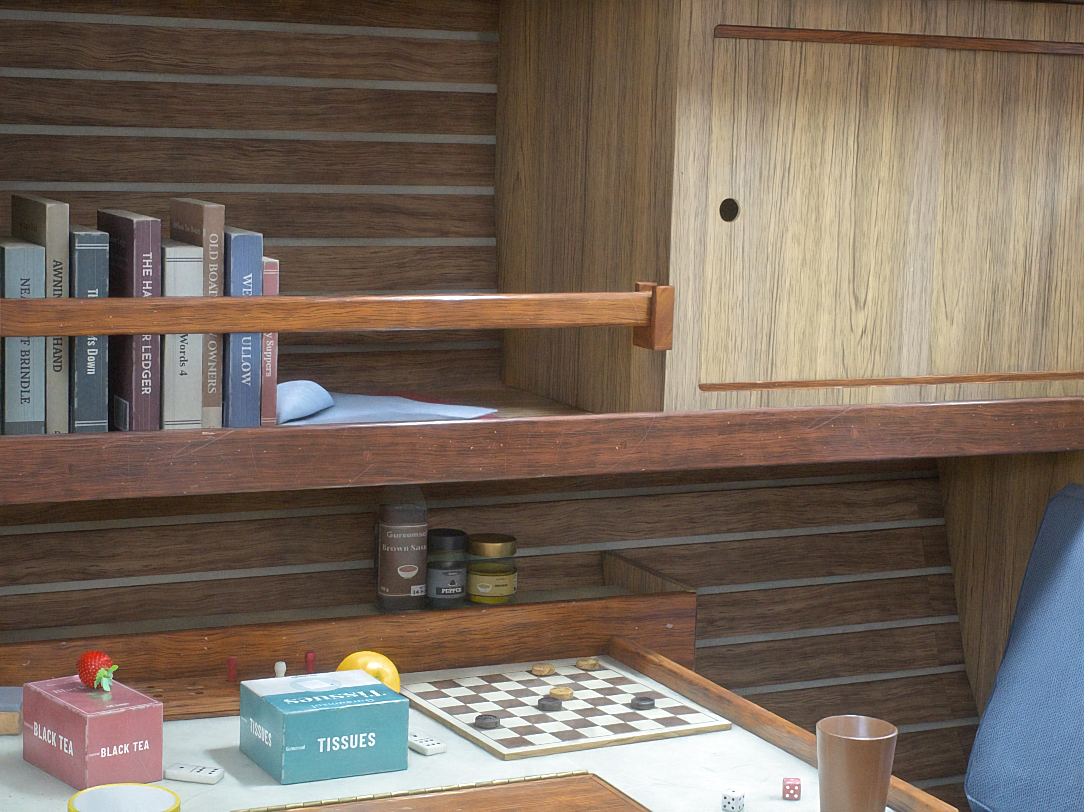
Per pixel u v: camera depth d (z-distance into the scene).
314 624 2.216
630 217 2.258
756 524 2.707
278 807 1.818
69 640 2.111
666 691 2.222
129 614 2.333
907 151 2.296
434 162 2.534
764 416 2.218
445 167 2.541
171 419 2.033
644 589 2.499
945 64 2.301
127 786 1.597
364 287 2.496
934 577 2.811
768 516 2.717
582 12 2.344
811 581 2.734
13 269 1.953
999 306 2.389
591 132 2.333
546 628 2.331
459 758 1.976
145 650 2.141
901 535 2.801
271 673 2.165
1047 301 2.416
